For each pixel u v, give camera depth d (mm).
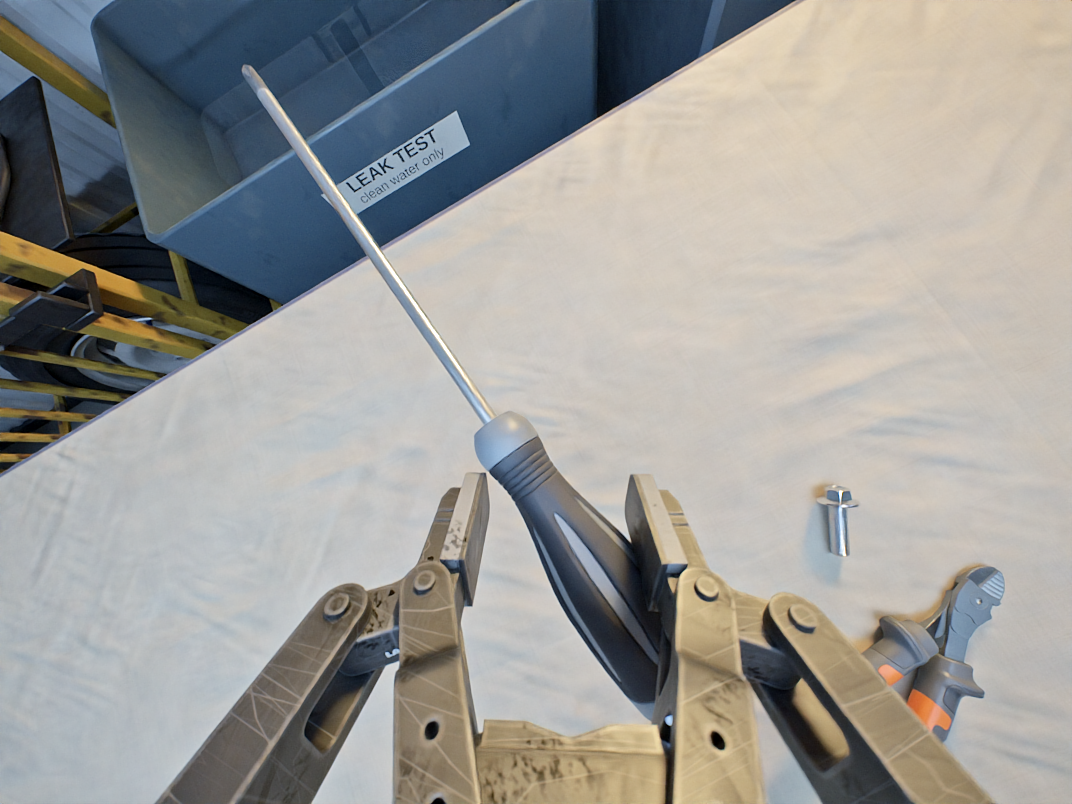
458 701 58
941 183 286
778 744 257
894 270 284
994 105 286
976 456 258
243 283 649
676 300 312
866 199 294
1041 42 286
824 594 264
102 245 769
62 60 701
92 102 679
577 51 536
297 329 382
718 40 514
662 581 91
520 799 52
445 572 84
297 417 367
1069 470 247
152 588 372
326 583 337
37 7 639
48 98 726
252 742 58
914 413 268
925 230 283
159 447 395
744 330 298
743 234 309
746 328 298
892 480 265
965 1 301
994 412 259
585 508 116
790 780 253
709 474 289
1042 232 268
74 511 405
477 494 109
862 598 259
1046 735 231
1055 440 251
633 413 306
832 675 65
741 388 293
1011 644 240
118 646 371
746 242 308
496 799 52
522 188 355
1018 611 242
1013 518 249
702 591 78
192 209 627
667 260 318
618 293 322
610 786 53
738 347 297
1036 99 281
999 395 260
